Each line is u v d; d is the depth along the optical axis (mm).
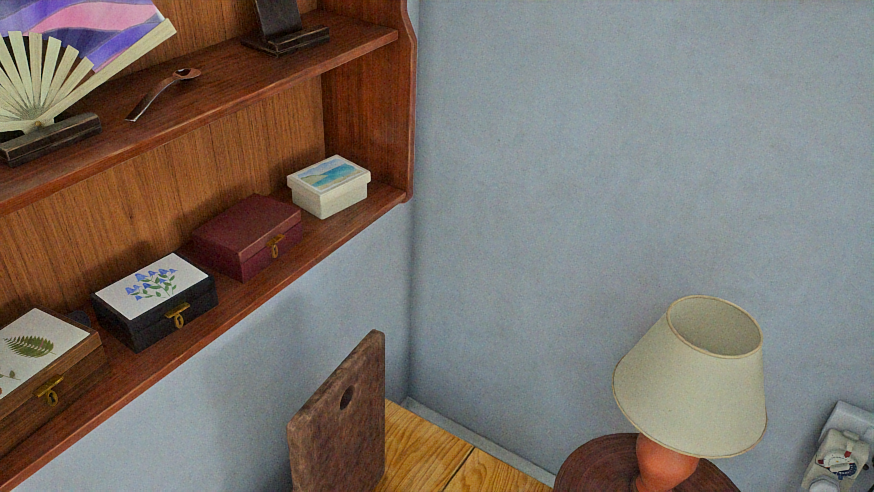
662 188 1259
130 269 965
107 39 743
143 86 826
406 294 1763
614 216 1342
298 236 1041
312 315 1420
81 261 892
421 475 1450
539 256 1491
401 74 1072
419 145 1527
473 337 1731
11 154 651
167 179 965
